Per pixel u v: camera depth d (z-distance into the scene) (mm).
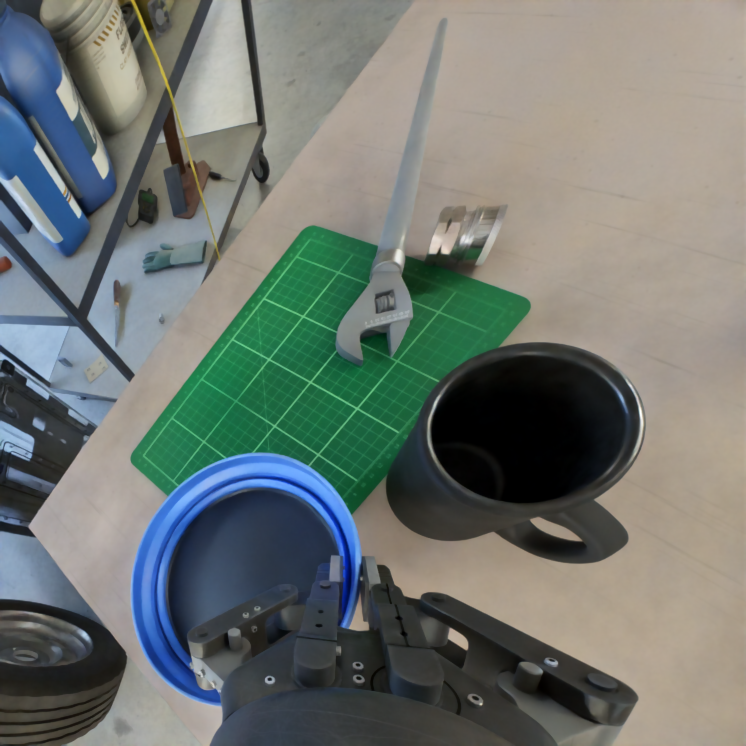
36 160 611
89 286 739
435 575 211
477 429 191
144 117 740
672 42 193
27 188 633
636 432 114
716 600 161
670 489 173
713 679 158
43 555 1434
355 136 270
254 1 1387
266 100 1289
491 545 202
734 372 168
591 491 117
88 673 836
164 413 305
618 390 118
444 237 210
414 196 220
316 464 247
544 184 212
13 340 1722
